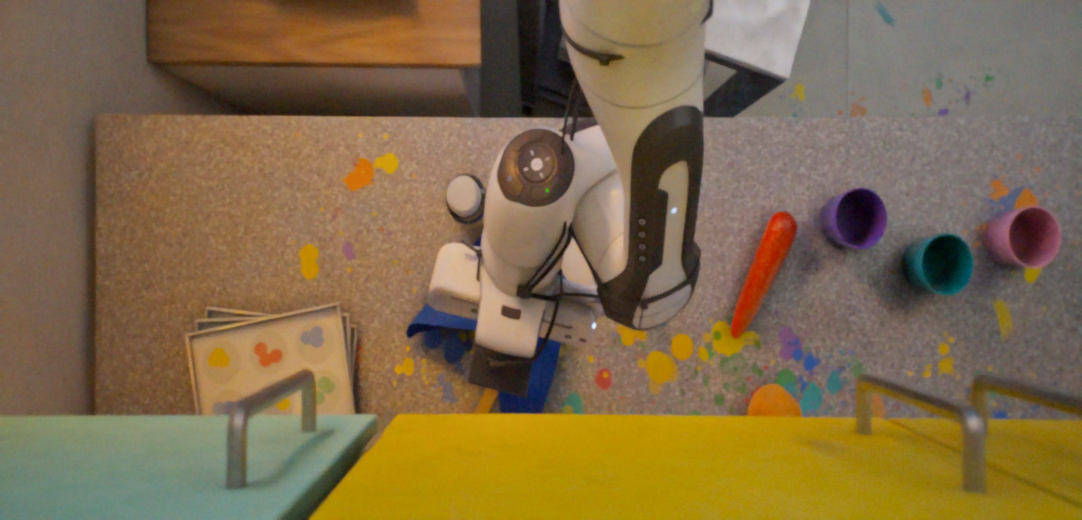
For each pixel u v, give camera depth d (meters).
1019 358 1.122
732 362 1.122
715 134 1.122
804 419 0.571
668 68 0.581
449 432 0.519
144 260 1.122
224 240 1.122
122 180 1.122
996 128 1.122
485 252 0.821
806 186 1.122
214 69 1.354
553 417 0.568
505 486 0.396
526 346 0.824
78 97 1.116
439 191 1.122
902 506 0.372
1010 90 2.002
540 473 0.420
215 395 1.094
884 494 0.390
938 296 1.122
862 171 1.122
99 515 0.355
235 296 1.122
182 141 1.122
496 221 0.750
